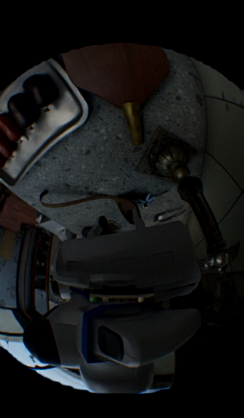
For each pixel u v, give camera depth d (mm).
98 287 126
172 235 115
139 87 69
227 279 67
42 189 257
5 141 82
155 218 453
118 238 135
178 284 89
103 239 140
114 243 132
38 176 215
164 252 107
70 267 128
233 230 153
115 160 221
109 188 297
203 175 241
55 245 1450
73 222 439
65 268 126
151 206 387
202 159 206
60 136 128
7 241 2096
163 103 104
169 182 287
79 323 59
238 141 65
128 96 85
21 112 51
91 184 276
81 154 196
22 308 1059
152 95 93
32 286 1466
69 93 73
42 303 1757
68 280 102
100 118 133
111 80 56
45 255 2506
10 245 2187
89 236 161
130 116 117
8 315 892
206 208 118
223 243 87
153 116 132
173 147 167
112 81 58
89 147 185
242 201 110
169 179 264
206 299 257
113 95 82
